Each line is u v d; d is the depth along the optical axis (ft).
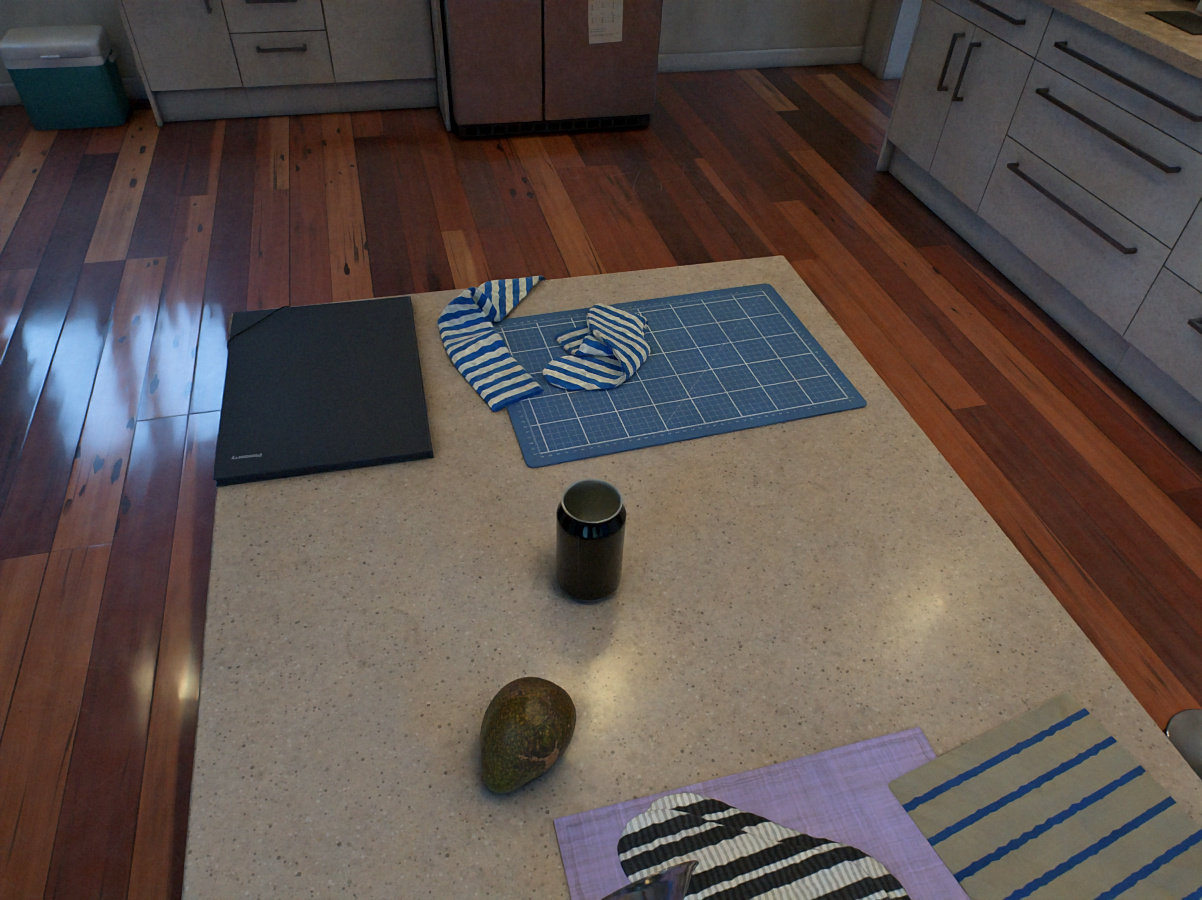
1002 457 7.785
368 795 2.245
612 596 2.760
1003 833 2.247
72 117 11.773
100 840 4.952
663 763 2.350
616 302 4.018
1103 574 6.815
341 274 9.485
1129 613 6.540
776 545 2.954
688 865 1.883
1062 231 8.978
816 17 14.711
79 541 6.553
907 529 3.040
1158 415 8.350
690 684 2.536
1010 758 2.406
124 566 6.400
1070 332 9.296
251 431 3.184
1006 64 9.386
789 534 2.995
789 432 3.395
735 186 11.564
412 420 3.273
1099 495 7.480
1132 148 7.850
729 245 10.381
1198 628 6.467
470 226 10.412
